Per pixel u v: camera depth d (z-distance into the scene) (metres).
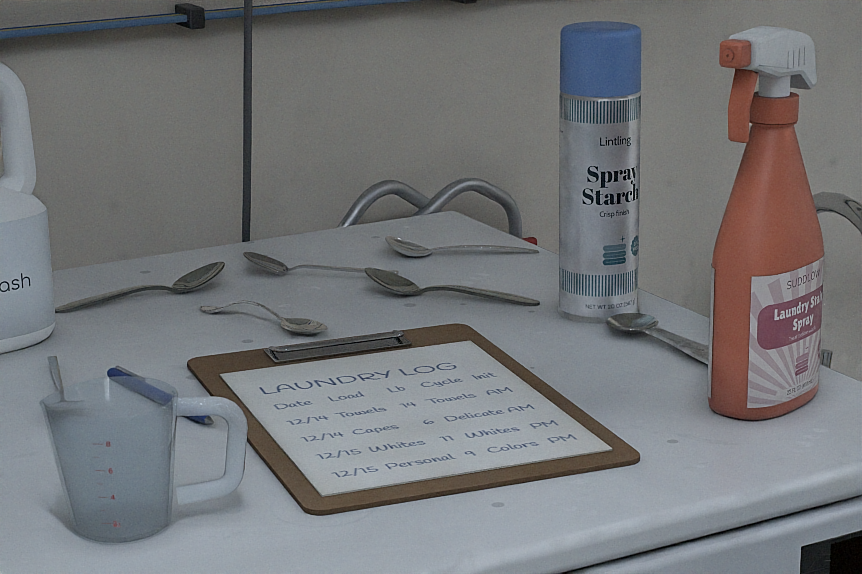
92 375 1.413
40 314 1.475
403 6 1.944
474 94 2.010
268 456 1.238
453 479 1.195
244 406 1.331
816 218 1.303
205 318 1.547
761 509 1.184
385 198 1.988
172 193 1.869
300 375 1.390
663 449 1.250
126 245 1.858
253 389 1.362
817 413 1.311
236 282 1.647
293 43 1.894
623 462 1.221
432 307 1.566
